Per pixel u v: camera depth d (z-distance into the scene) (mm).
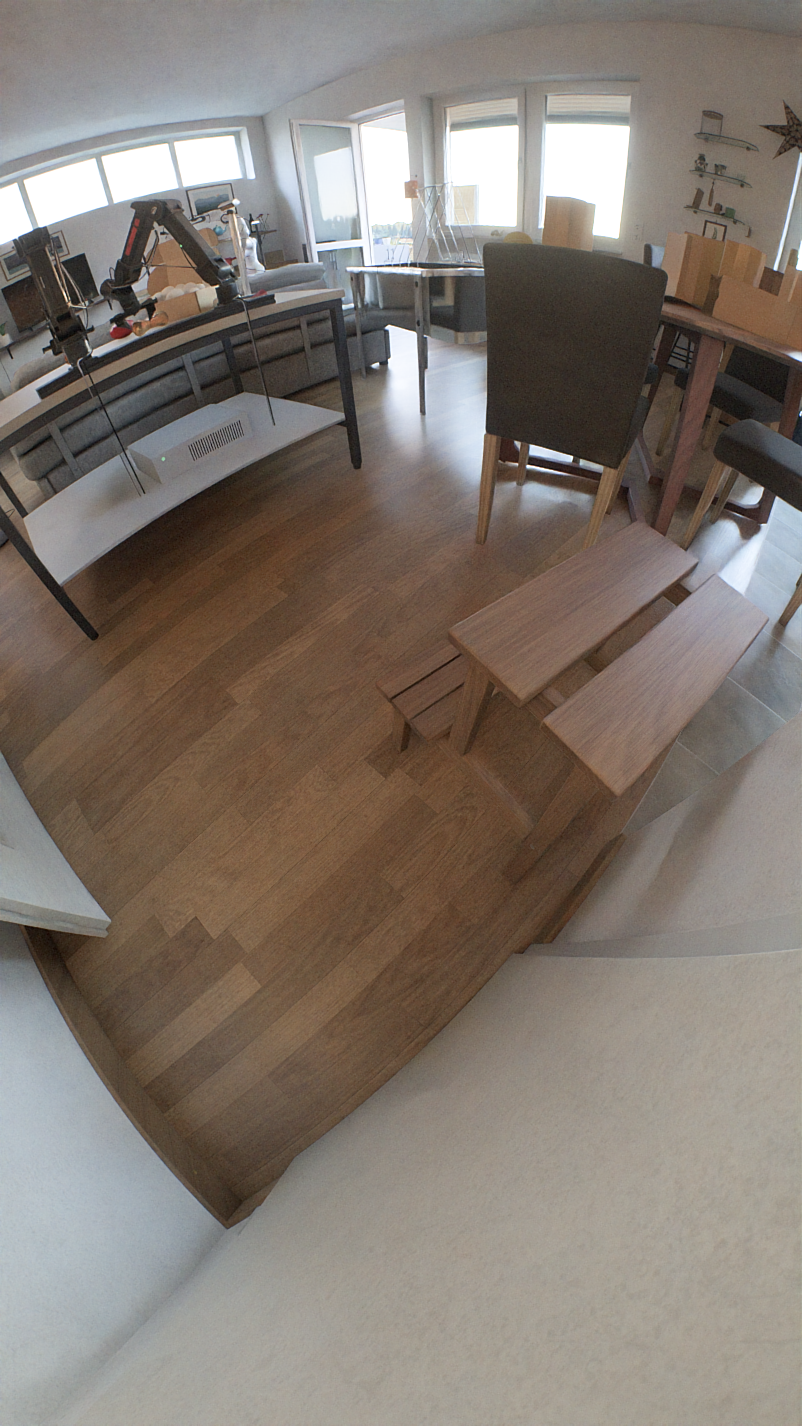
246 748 962
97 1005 667
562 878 774
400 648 1077
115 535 1102
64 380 662
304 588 1214
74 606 1069
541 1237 92
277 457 1689
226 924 764
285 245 3545
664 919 333
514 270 551
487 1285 78
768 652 1012
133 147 1539
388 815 865
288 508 1448
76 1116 403
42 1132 323
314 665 1068
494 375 807
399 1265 119
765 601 1117
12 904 511
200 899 791
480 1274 87
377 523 1355
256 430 1388
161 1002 680
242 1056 630
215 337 846
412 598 1164
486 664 424
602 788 361
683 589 502
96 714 1043
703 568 1197
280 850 839
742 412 1096
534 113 1208
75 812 897
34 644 1223
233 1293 145
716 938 213
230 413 1273
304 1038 650
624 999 233
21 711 1074
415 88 1238
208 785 920
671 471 922
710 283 599
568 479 1472
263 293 967
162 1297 188
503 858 805
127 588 1306
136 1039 636
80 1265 167
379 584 1200
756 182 812
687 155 930
